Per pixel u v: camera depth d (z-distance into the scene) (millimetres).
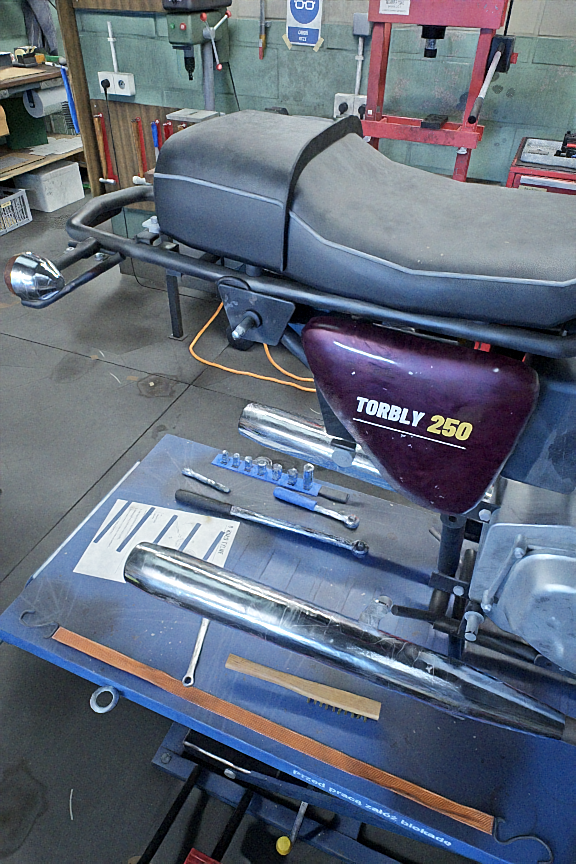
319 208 559
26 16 4262
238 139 596
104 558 1208
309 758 915
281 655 1049
